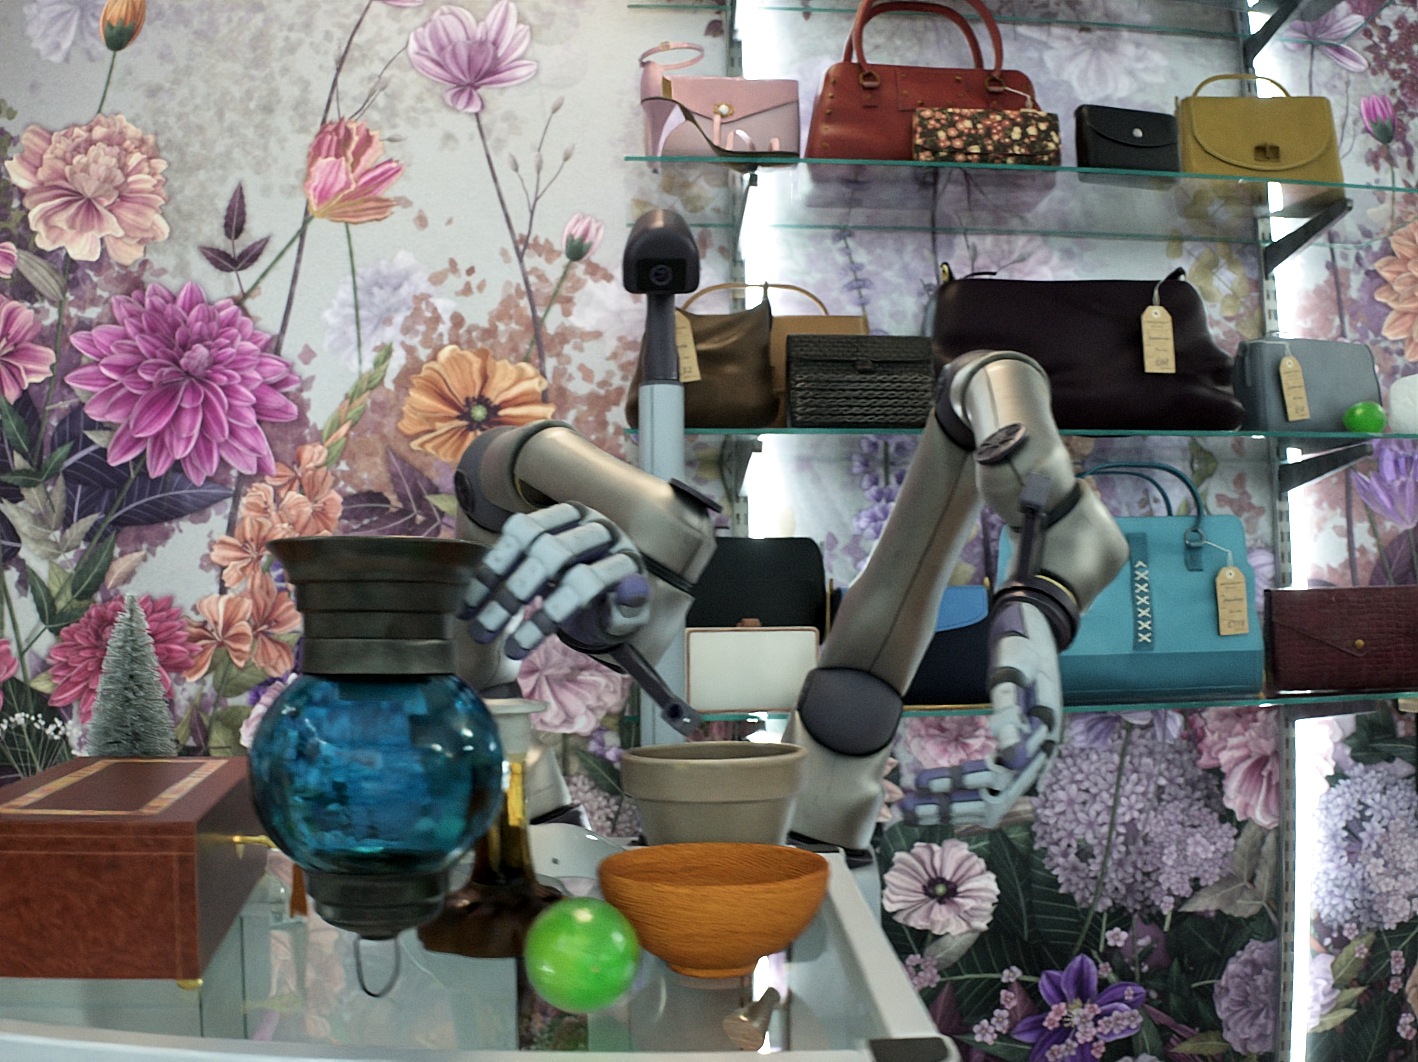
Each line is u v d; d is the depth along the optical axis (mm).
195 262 1850
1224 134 1766
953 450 1202
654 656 883
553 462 992
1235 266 1941
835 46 1933
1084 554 897
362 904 547
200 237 1853
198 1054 483
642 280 1398
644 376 1456
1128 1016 1834
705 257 1893
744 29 1927
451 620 589
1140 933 1845
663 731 1409
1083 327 1685
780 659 1571
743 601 1683
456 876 947
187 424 1829
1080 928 1841
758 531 1847
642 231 1376
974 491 1208
